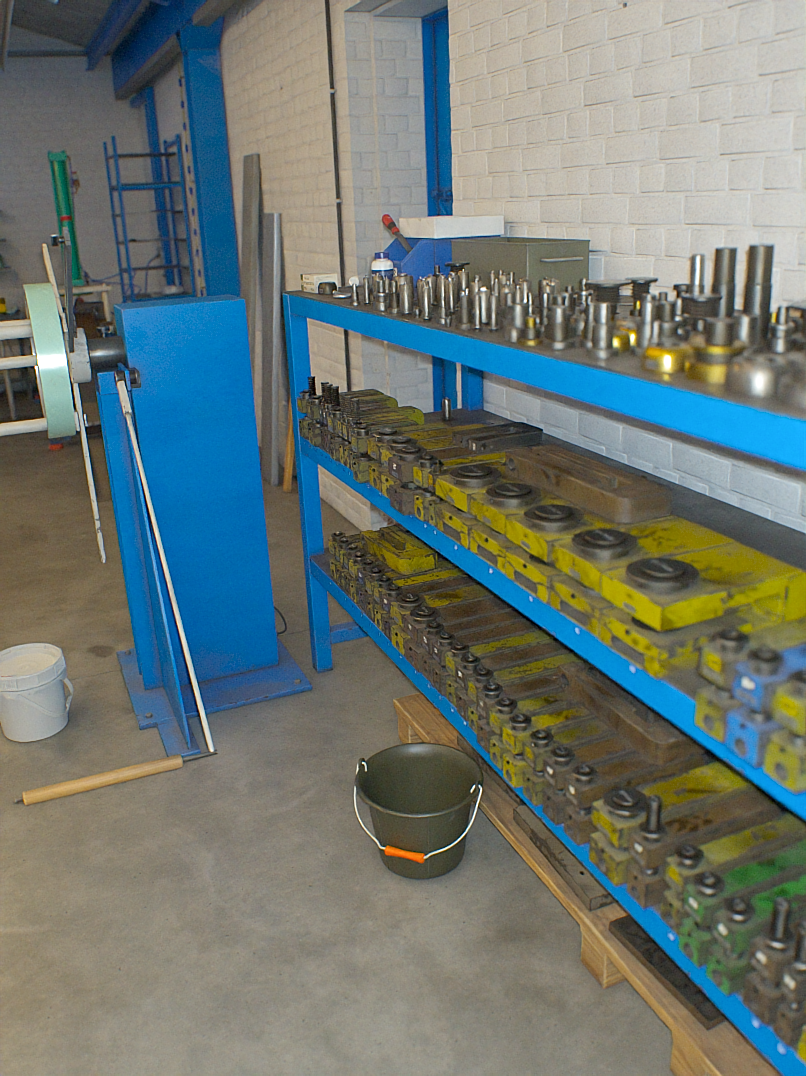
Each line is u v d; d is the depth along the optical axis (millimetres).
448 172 4136
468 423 3120
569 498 1877
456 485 2021
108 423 2950
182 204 7713
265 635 3361
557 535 1700
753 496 2161
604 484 1876
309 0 4235
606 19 2340
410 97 4089
